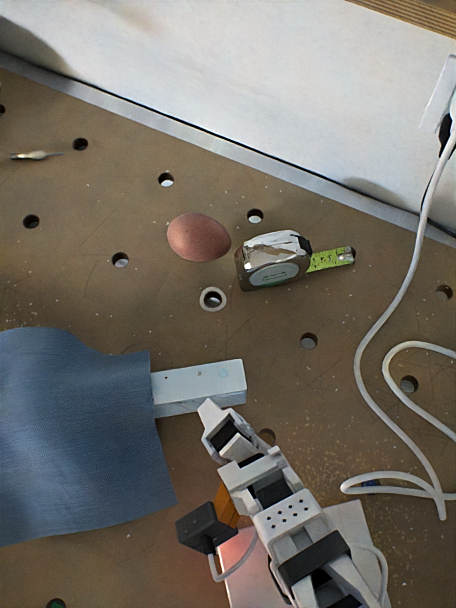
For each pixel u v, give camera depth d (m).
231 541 0.751
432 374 0.838
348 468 0.797
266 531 0.573
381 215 0.914
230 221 0.908
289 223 0.908
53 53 0.956
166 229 0.902
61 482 0.751
